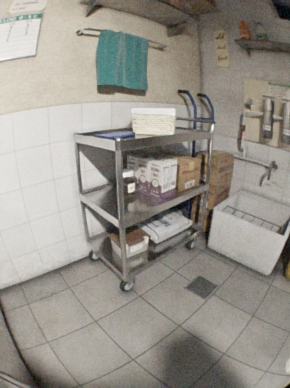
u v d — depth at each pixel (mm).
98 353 666
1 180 836
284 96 1097
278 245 978
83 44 880
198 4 1054
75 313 887
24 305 864
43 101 873
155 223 1329
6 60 634
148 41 1046
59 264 1212
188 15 941
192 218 1671
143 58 1075
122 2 777
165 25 1176
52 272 1167
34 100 838
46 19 655
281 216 1272
